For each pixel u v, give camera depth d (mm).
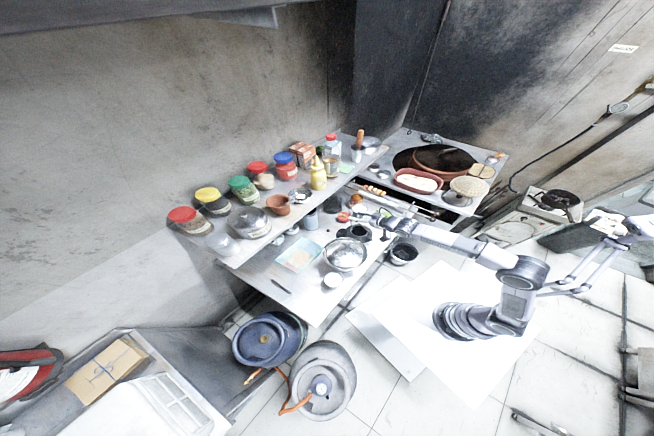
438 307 974
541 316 1664
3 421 688
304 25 631
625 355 1500
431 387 1384
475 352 897
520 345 914
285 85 712
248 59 573
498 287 1811
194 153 623
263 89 661
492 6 1073
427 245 1736
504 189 1618
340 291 1019
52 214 469
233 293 1425
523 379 1412
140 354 792
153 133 516
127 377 765
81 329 710
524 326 638
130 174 534
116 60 399
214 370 965
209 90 549
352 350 1514
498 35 1142
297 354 1497
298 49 665
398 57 1130
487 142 1607
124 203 565
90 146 446
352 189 1470
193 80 510
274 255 1142
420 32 1139
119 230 600
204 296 1169
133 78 431
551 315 1669
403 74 1293
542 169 1561
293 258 1119
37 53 334
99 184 499
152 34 413
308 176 919
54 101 375
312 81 789
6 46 311
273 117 758
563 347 1530
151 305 893
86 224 530
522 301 517
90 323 721
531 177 1647
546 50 1098
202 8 214
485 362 874
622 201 1911
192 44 467
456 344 915
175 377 784
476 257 498
